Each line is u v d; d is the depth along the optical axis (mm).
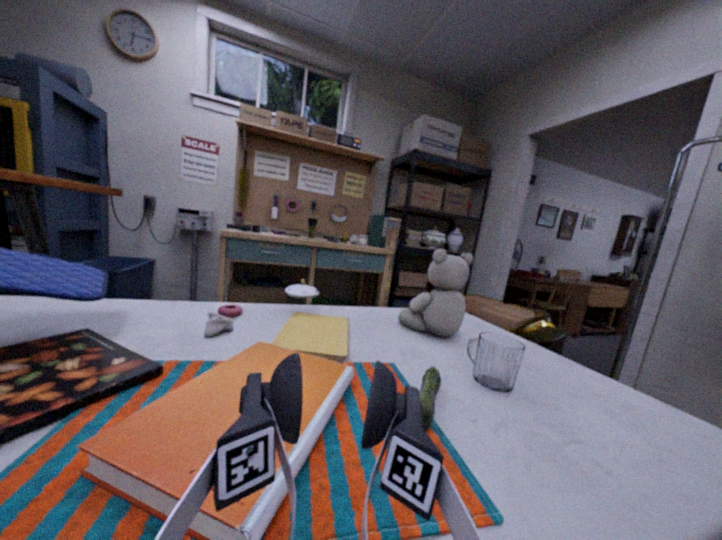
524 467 314
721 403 1226
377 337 657
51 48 1764
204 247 2293
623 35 1683
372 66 2469
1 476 224
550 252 3764
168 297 2274
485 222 2631
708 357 1271
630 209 4190
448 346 661
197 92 2042
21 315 521
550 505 270
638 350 1496
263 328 617
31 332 464
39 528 193
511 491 280
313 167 2428
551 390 509
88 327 509
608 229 4102
